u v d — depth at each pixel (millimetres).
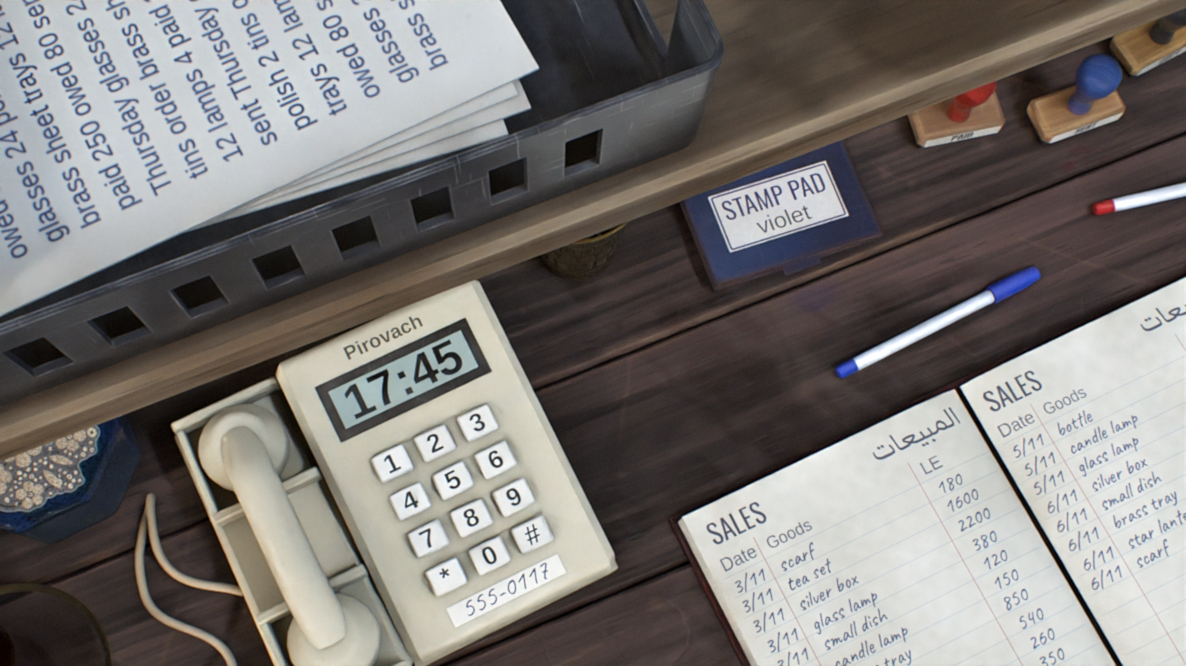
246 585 845
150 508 875
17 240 458
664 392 913
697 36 436
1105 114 957
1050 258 944
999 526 877
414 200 469
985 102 958
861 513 878
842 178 943
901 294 935
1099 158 966
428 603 838
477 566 838
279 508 810
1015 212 953
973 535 874
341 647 803
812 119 484
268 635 825
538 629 869
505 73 478
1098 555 873
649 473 898
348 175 470
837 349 923
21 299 452
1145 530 877
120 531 883
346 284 464
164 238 459
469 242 469
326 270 449
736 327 927
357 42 480
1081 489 884
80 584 873
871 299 934
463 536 841
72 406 452
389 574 839
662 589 877
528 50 480
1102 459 890
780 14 496
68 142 468
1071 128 955
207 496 849
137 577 870
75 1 484
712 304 932
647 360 920
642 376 916
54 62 477
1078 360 908
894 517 877
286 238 413
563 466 858
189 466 868
